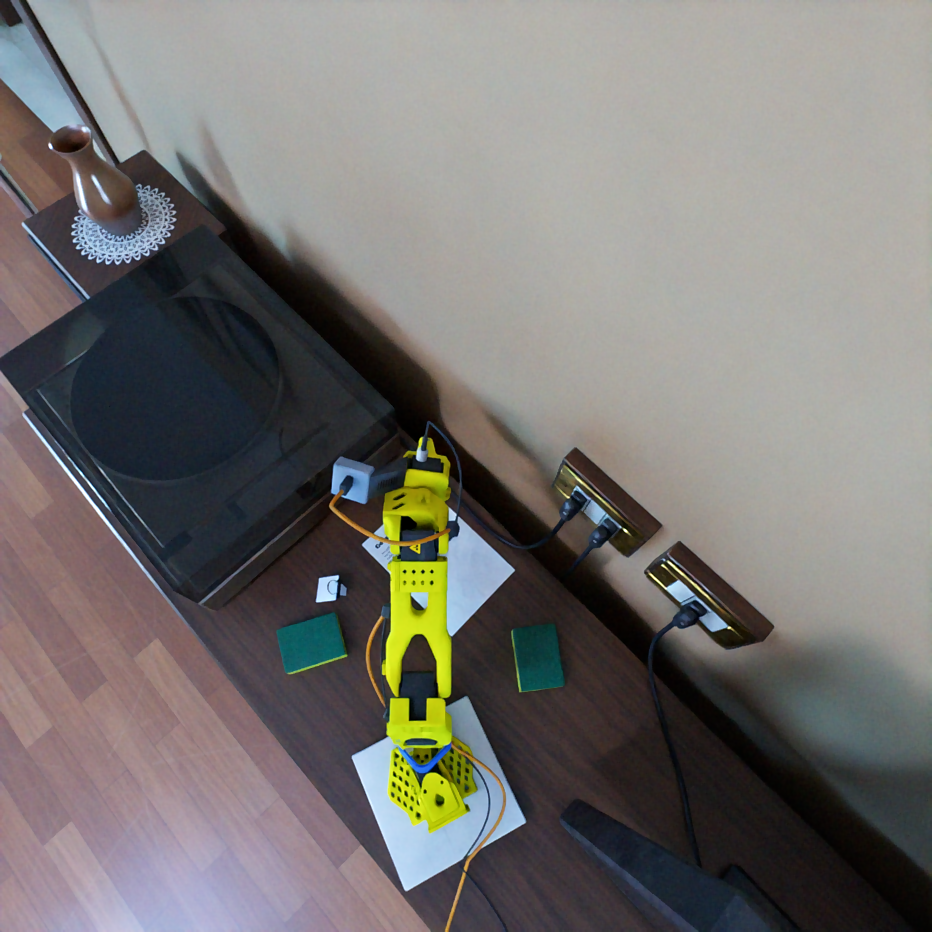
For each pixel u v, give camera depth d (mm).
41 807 1301
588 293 511
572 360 597
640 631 965
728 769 792
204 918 1233
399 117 543
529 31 381
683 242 401
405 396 1070
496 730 805
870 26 253
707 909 331
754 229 356
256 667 829
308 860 1275
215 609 836
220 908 1240
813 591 548
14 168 1967
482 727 806
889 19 246
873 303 331
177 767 1335
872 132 278
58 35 1198
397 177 613
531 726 808
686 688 980
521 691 807
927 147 266
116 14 889
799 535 511
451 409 941
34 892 1244
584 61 366
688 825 759
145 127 1170
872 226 305
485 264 599
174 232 1037
